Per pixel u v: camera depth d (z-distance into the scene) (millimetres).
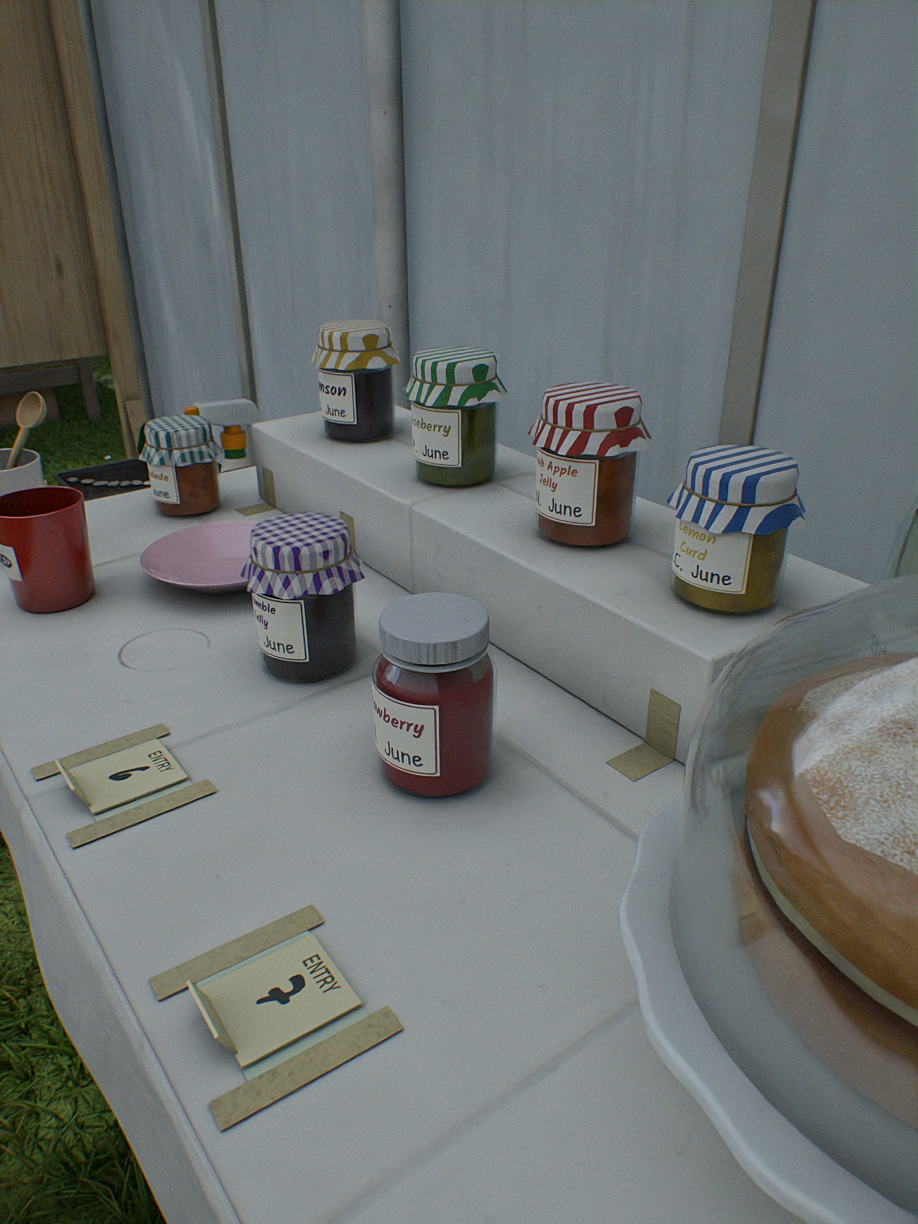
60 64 1556
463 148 967
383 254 1072
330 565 621
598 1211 333
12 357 1685
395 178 1037
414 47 984
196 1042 396
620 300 847
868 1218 253
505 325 992
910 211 628
